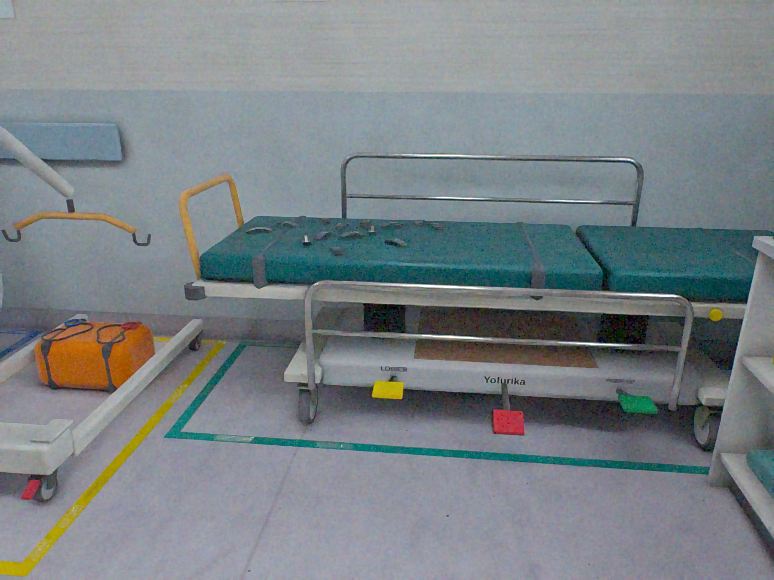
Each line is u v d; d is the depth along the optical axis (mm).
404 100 2310
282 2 2237
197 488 1753
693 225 2353
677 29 2127
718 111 2204
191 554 1513
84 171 2550
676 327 2318
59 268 2723
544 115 2274
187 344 2492
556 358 1981
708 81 2173
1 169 2588
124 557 1503
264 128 2405
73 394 2263
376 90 2309
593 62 2193
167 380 2369
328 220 2249
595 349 2049
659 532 1592
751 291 1568
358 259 1825
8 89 2464
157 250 2640
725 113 2203
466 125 2317
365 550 1528
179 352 2421
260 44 2297
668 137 2253
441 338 1815
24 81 2446
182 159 2486
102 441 1975
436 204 2435
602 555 1515
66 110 2468
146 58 2361
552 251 1905
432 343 2088
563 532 1590
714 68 2157
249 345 2675
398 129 2350
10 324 2850
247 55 2316
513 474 1820
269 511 1662
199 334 2619
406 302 1823
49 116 2485
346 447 1947
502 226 2216
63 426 1698
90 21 2336
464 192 2406
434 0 2180
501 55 2218
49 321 2821
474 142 2336
